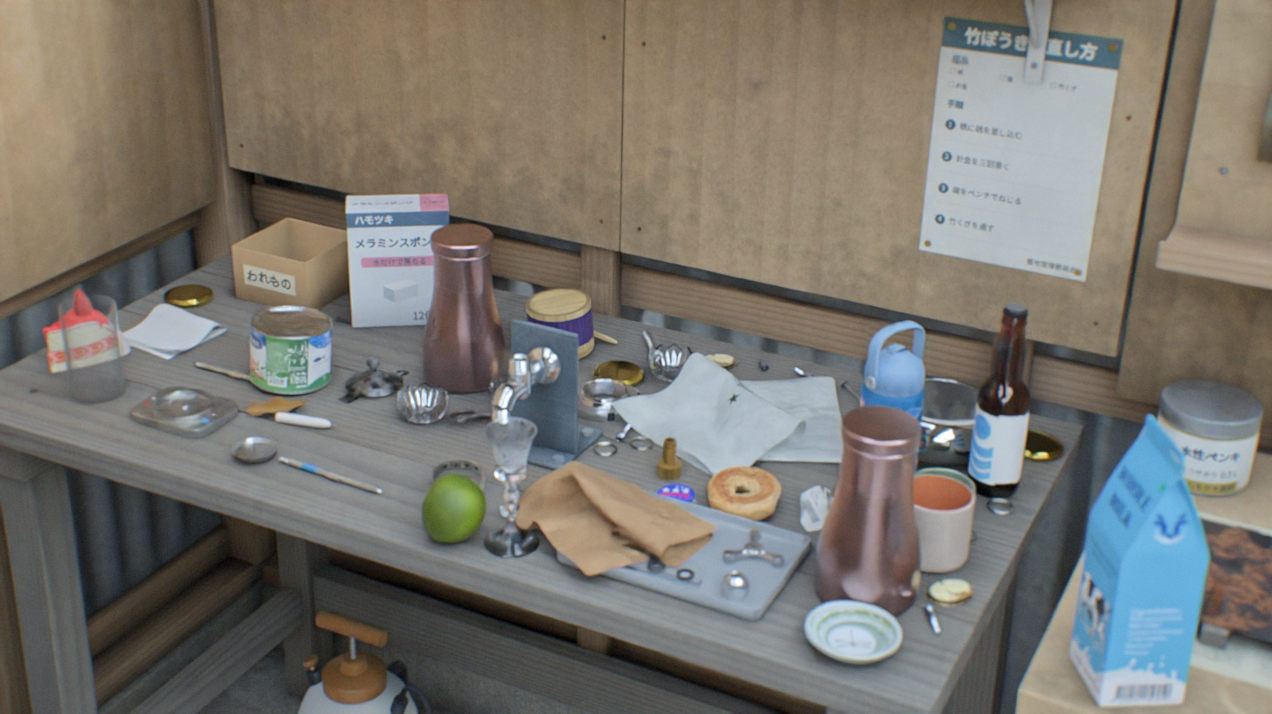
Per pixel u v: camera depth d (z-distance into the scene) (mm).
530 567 1810
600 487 1852
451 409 2133
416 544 1847
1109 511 1559
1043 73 1986
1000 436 1922
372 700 2441
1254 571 1762
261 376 2151
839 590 1732
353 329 2342
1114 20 1928
